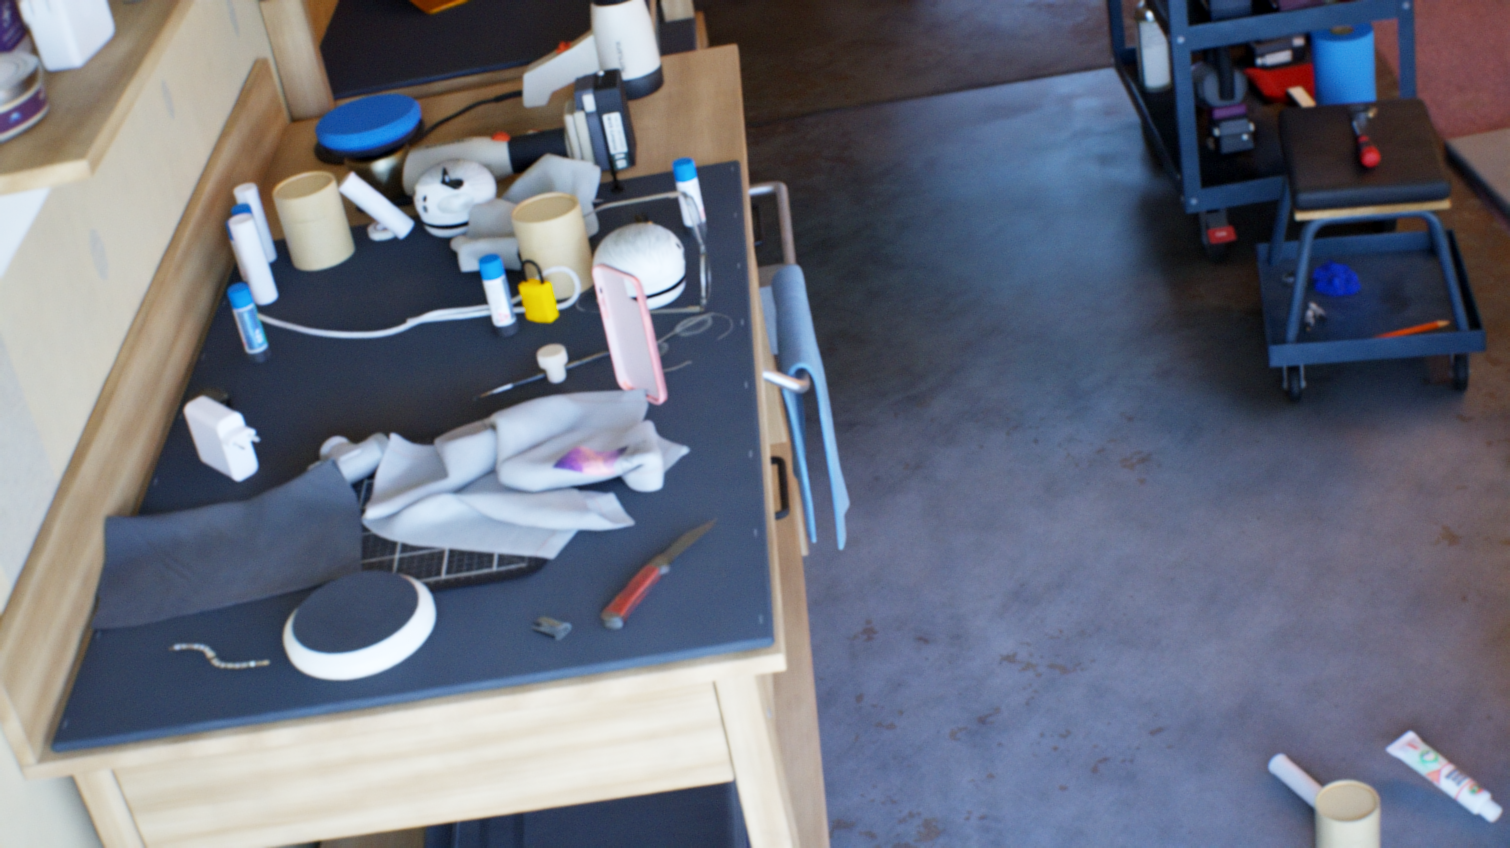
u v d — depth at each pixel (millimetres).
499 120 3042
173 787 1950
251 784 1951
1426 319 3602
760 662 1860
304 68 3244
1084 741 2966
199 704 1914
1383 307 3660
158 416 2392
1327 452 3472
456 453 2151
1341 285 3714
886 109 4983
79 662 2027
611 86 2753
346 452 2184
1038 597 3271
